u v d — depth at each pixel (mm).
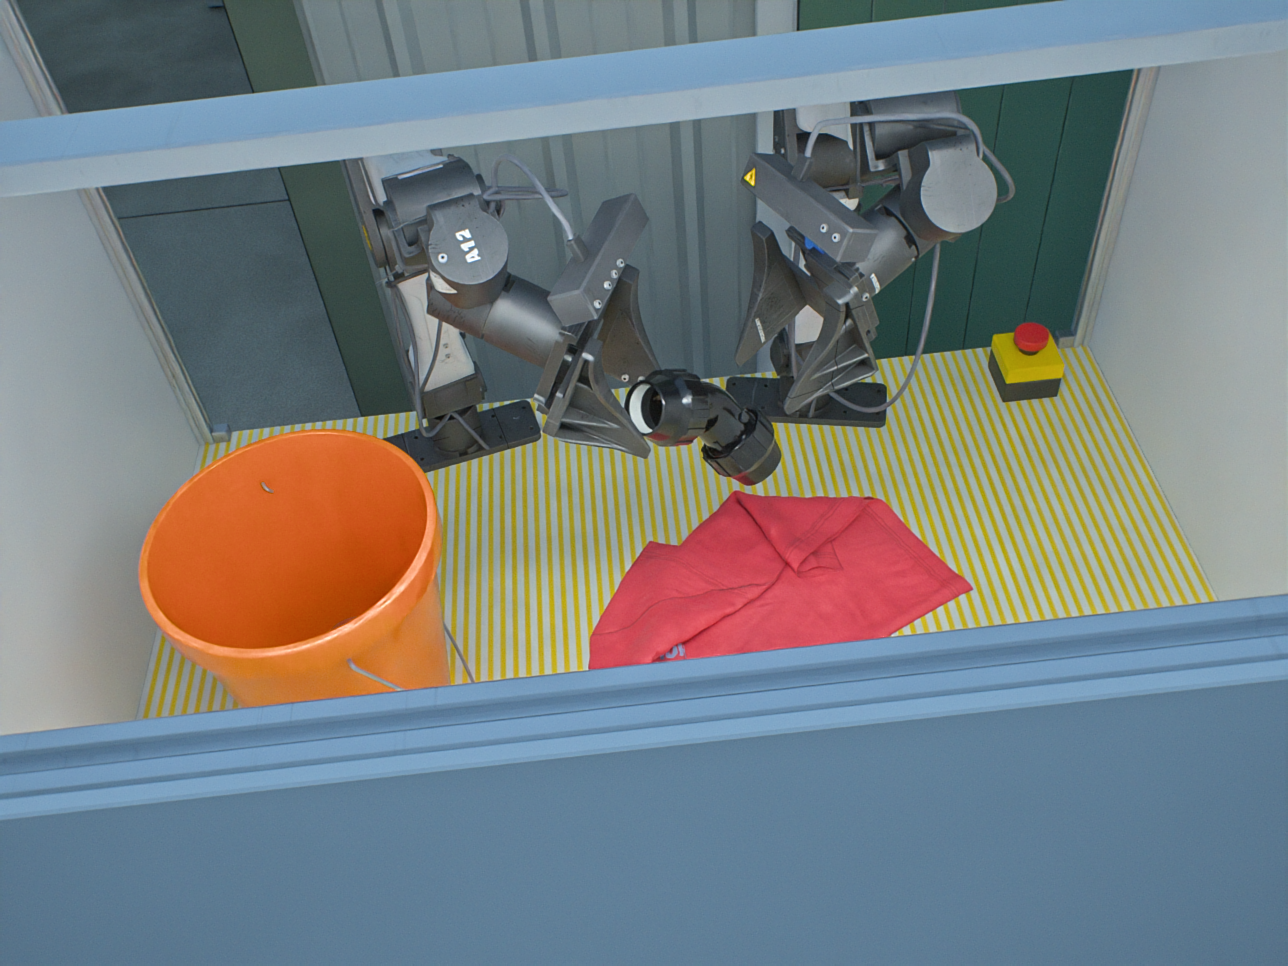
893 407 1511
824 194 902
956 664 325
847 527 1384
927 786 337
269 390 2967
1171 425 1344
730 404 1007
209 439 1558
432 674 1171
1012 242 1958
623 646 1294
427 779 314
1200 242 1232
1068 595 1299
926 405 1509
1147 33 497
